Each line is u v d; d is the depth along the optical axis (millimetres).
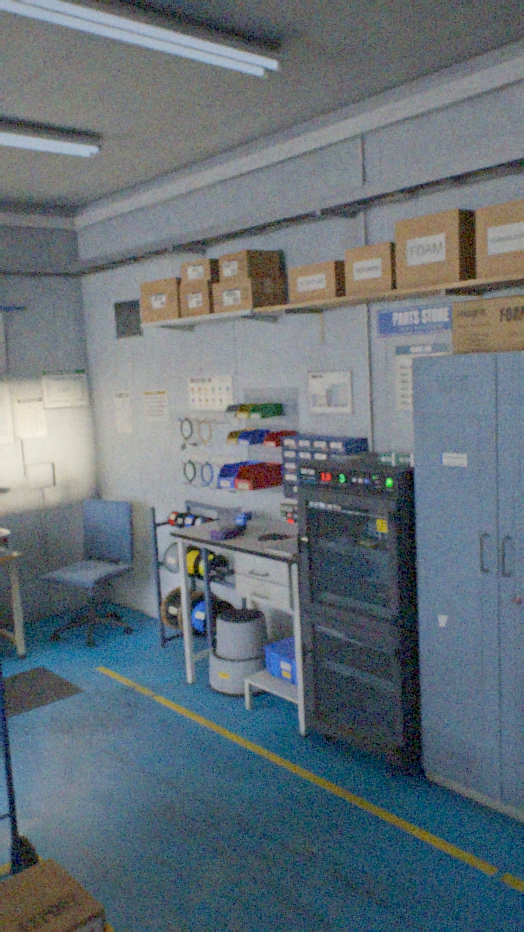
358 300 3558
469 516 2994
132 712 4171
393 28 2894
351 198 3506
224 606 4806
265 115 3837
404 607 3222
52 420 5801
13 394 5591
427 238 3213
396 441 3804
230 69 3208
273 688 3952
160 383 5265
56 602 5929
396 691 3270
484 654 3028
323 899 2658
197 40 2751
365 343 3869
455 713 3173
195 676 4603
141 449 5556
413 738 3326
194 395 4987
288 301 4237
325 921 2555
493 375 2835
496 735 3037
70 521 5957
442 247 3164
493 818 3061
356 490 3316
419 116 3453
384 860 2844
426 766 3328
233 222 4127
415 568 3251
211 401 4862
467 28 2933
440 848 2894
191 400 5019
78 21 2539
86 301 5857
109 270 5557
